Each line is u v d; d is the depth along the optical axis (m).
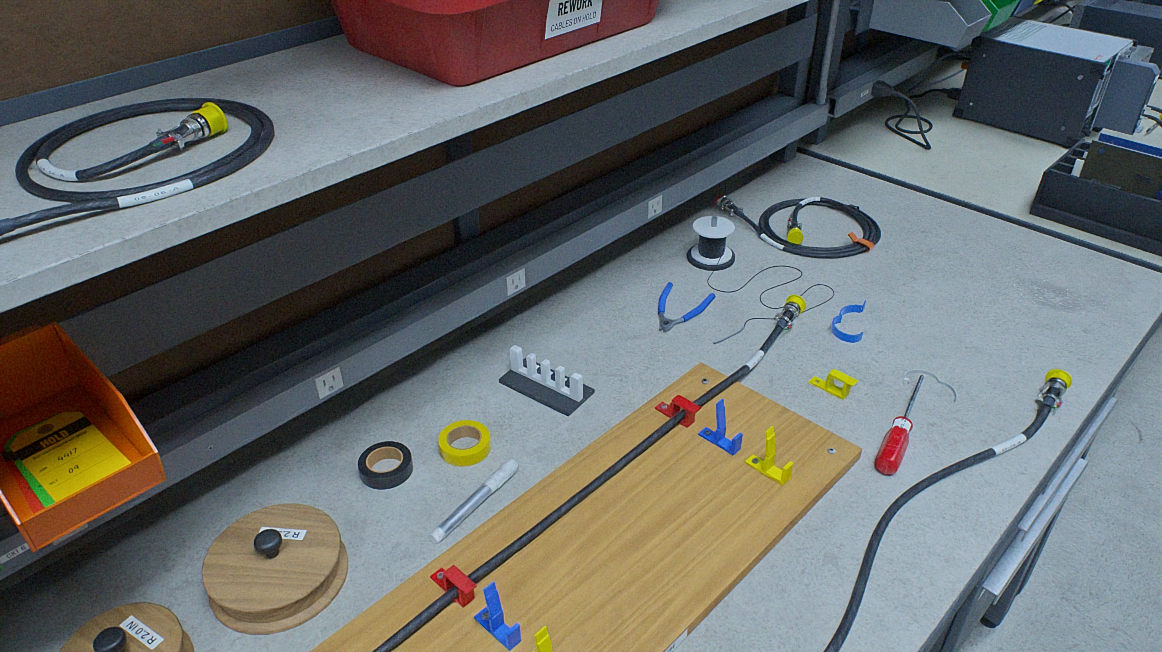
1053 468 1.030
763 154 1.543
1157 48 1.992
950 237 1.466
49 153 0.683
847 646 0.833
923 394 1.134
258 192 0.637
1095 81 1.661
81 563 0.925
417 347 1.096
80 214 0.606
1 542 0.798
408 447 1.064
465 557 0.903
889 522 0.950
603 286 1.354
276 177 0.650
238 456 1.055
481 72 0.802
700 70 1.331
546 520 0.929
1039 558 2.015
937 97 1.985
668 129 1.480
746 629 0.849
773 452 0.984
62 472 0.710
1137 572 1.980
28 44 0.743
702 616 0.852
